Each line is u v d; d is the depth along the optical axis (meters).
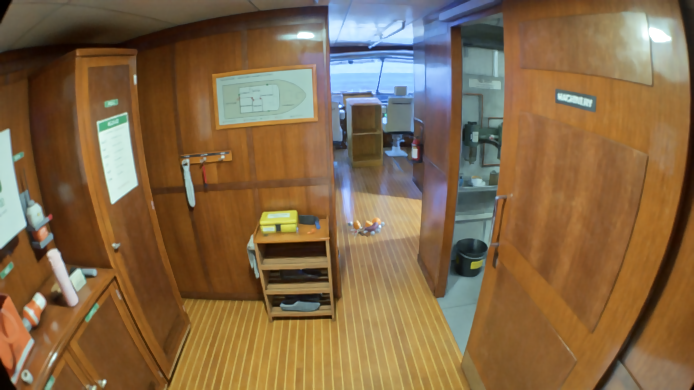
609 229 0.658
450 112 1.943
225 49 1.805
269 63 1.867
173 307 1.775
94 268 1.162
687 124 0.353
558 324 0.863
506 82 1.170
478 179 2.476
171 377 1.582
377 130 5.879
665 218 0.449
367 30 3.013
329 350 1.948
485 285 1.467
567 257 0.848
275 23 1.779
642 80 0.477
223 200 2.137
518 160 1.144
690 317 0.327
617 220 0.626
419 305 2.350
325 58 1.885
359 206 4.168
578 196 0.797
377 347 1.965
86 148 1.027
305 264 2.043
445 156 2.120
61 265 0.841
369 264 2.921
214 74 1.840
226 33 1.770
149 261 1.566
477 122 2.476
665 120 0.427
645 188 0.521
